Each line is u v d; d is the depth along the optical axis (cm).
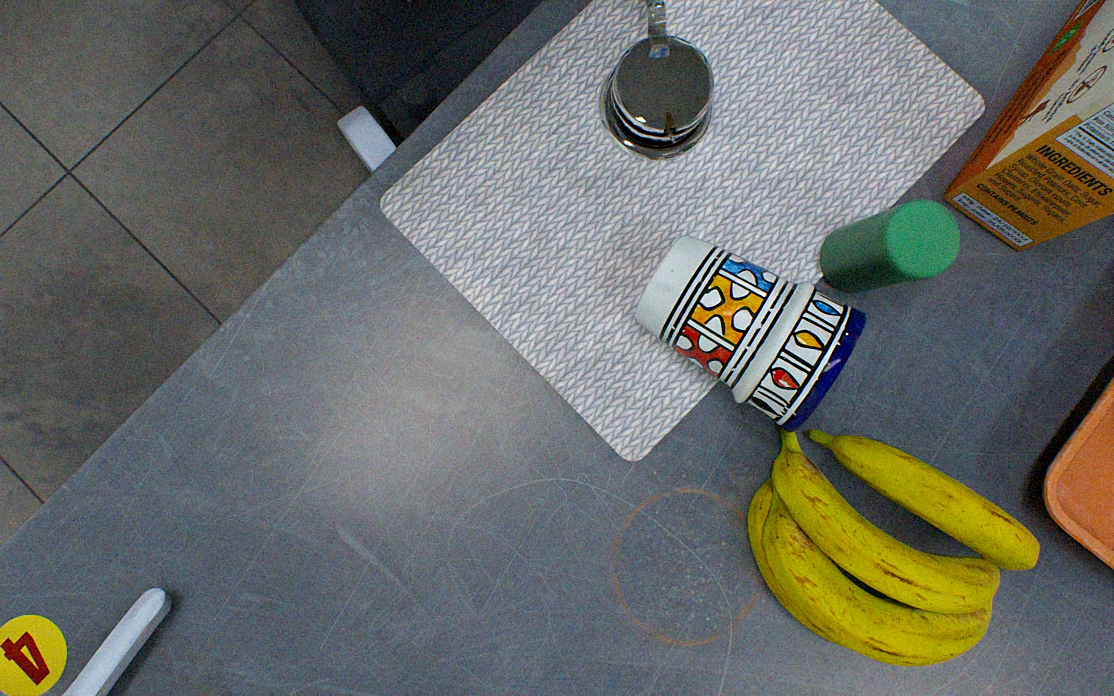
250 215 123.8
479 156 49.6
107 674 43.1
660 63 46.2
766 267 48.6
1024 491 47.2
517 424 47.7
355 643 46.0
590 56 50.5
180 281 122.3
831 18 50.9
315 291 48.8
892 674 45.7
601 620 46.2
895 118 50.0
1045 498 43.2
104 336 121.1
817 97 50.2
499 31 107.6
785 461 43.0
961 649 40.7
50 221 123.6
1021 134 42.7
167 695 45.5
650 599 46.3
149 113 126.1
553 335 48.0
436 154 49.6
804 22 50.9
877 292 48.9
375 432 47.6
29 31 128.0
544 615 46.2
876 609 40.4
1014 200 45.0
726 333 41.2
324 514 46.9
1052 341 48.5
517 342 48.0
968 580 40.0
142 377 120.2
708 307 41.4
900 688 45.6
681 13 51.0
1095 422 43.7
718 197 49.2
